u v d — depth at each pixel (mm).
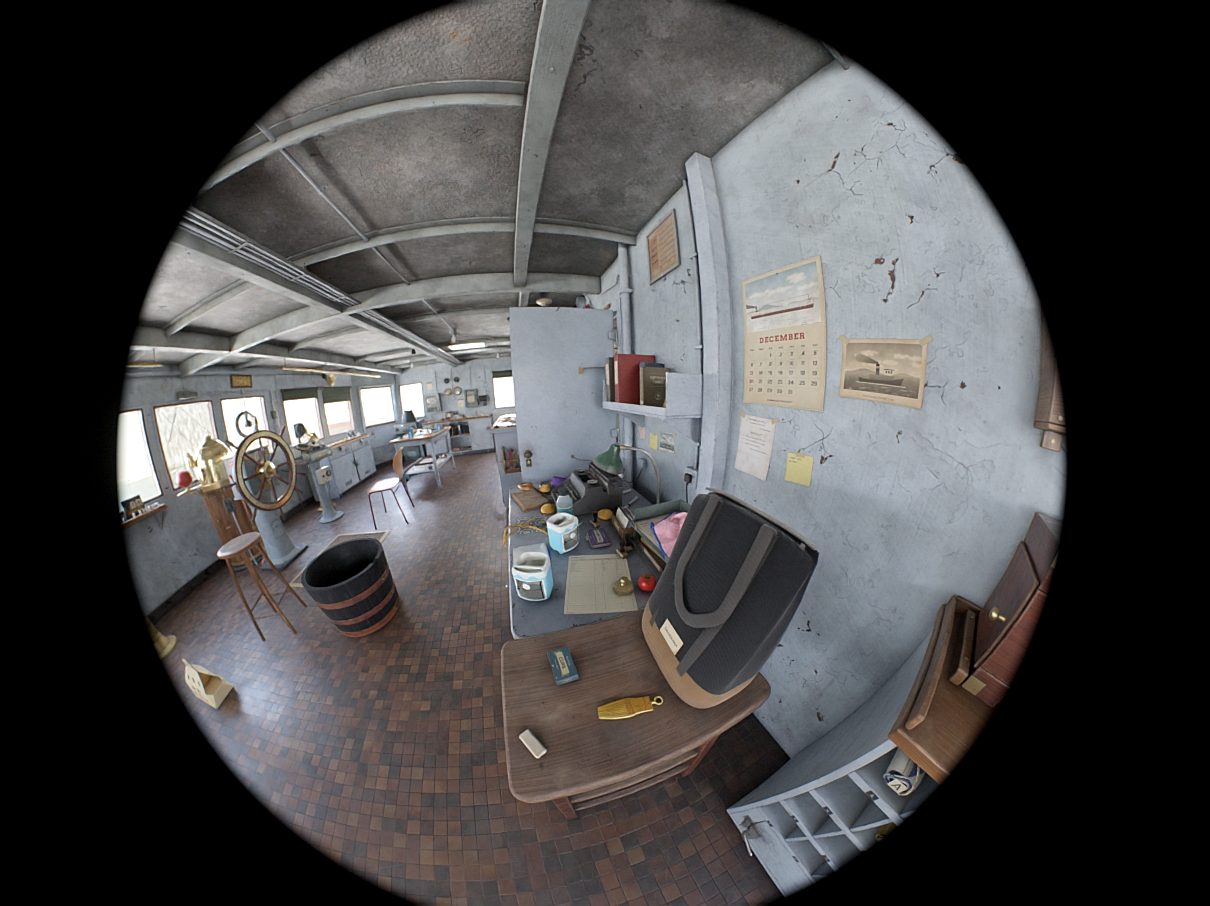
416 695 778
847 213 274
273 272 547
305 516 2374
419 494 3329
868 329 346
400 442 3207
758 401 722
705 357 839
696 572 384
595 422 1840
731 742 588
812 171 287
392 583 1316
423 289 1459
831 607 478
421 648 1054
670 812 375
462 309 2244
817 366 501
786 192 387
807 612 554
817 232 369
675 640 368
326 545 1842
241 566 1091
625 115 403
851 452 446
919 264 182
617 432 1901
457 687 875
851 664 373
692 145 502
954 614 157
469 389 5774
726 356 789
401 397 5252
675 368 1148
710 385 842
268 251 401
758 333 664
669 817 358
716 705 297
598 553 911
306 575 917
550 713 312
